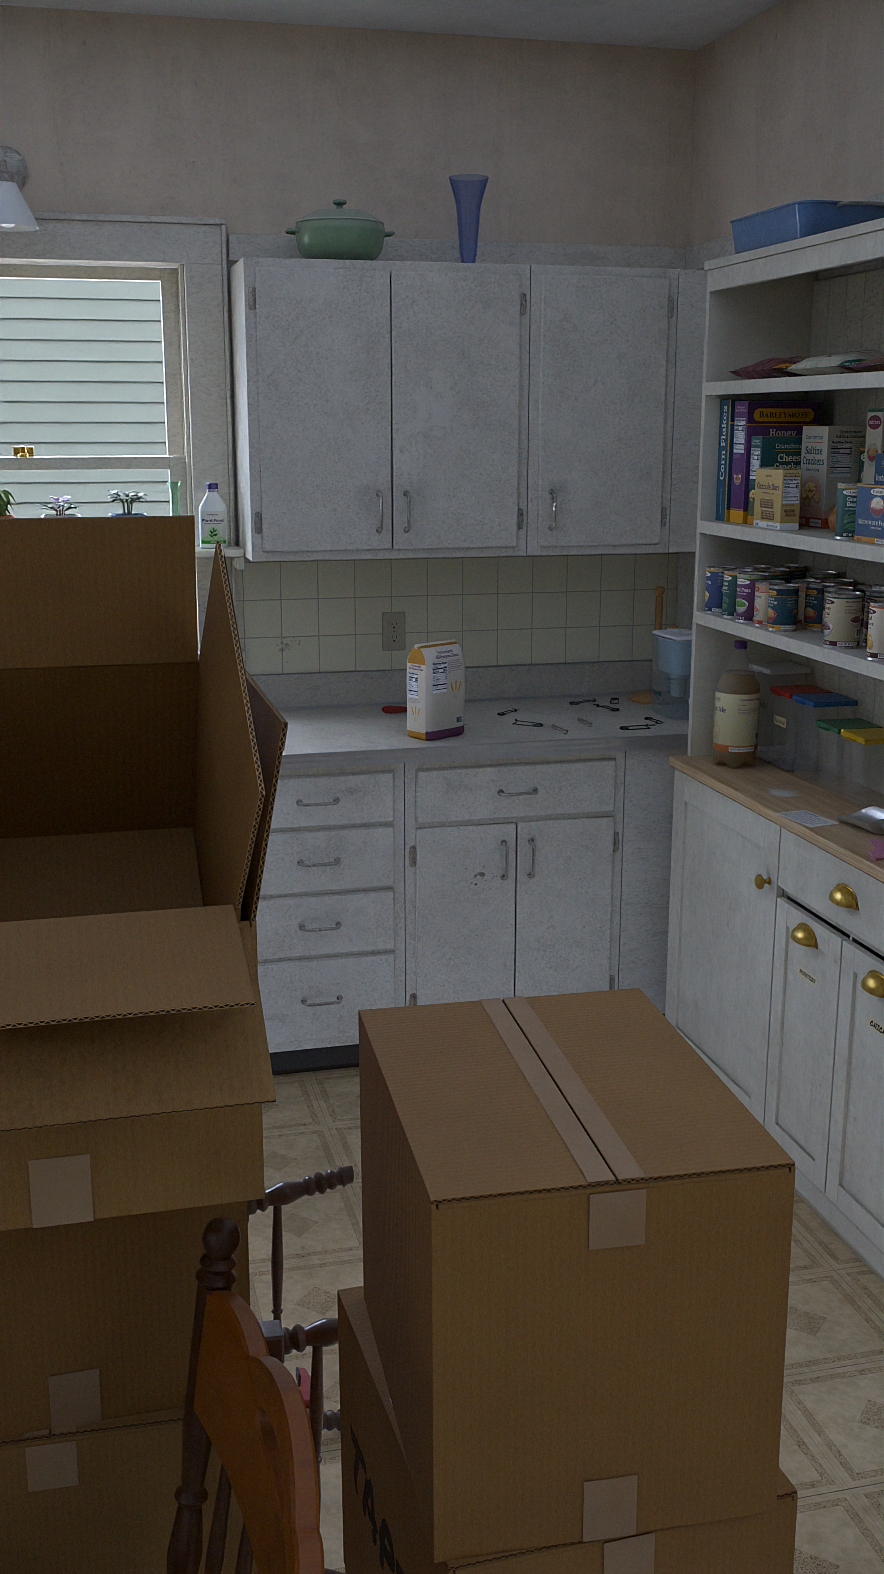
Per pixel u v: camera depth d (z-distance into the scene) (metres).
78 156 3.918
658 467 4.165
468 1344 1.233
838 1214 3.267
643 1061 1.452
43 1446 1.465
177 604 1.347
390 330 3.905
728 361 3.648
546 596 4.502
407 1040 1.505
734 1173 1.246
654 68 4.228
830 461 3.391
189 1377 1.399
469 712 4.327
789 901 3.327
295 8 3.825
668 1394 1.282
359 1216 3.356
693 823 3.804
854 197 3.473
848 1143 3.120
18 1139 1.199
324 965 3.952
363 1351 1.568
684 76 4.254
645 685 4.634
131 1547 1.514
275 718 1.208
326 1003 3.942
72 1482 1.481
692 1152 1.271
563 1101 1.366
